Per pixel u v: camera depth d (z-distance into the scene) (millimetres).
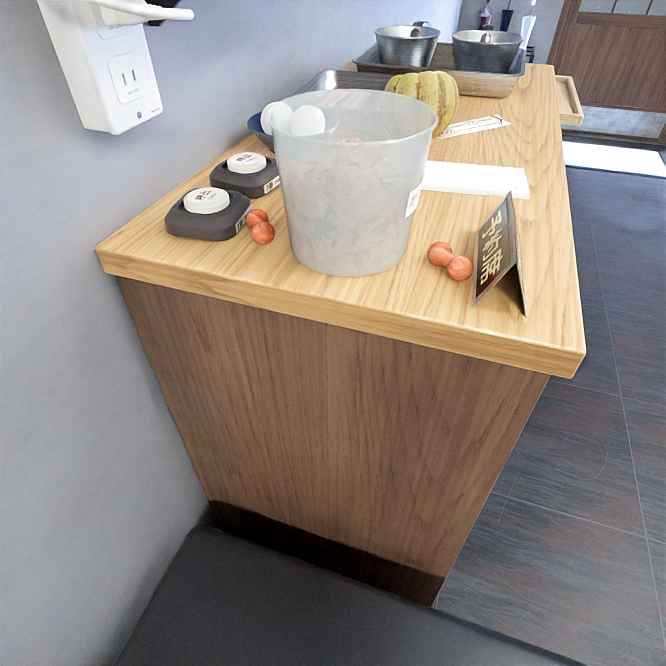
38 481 414
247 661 515
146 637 535
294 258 398
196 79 501
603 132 2971
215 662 515
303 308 374
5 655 424
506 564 997
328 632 538
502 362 342
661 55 2635
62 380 415
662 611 930
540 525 1062
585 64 2777
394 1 1222
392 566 703
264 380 480
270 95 673
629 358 1471
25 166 335
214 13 505
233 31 547
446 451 457
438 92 522
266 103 667
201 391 539
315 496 627
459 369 375
